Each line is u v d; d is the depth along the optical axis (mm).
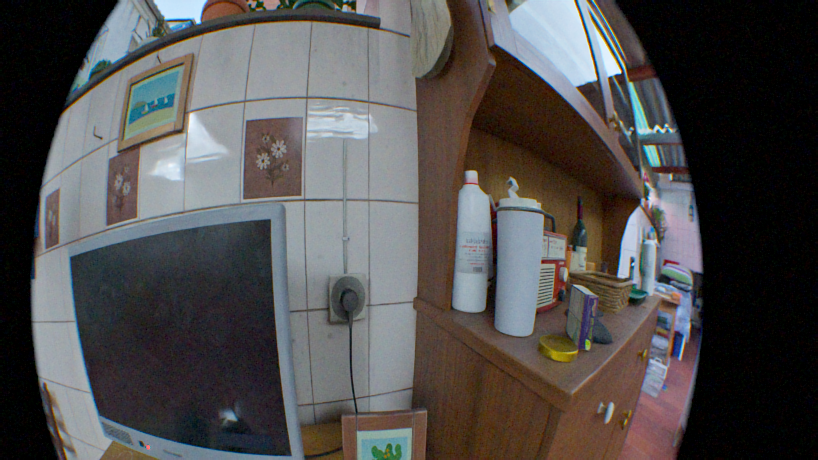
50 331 281
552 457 227
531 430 252
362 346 597
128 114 326
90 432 375
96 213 339
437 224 495
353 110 505
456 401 441
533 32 367
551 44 372
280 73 445
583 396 202
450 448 454
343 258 548
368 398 625
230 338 284
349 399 612
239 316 282
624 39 592
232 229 265
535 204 303
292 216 508
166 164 401
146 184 390
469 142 577
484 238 446
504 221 337
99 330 236
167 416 282
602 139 375
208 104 408
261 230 272
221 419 298
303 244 524
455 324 427
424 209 547
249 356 292
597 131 363
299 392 571
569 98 317
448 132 420
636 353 368
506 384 309
